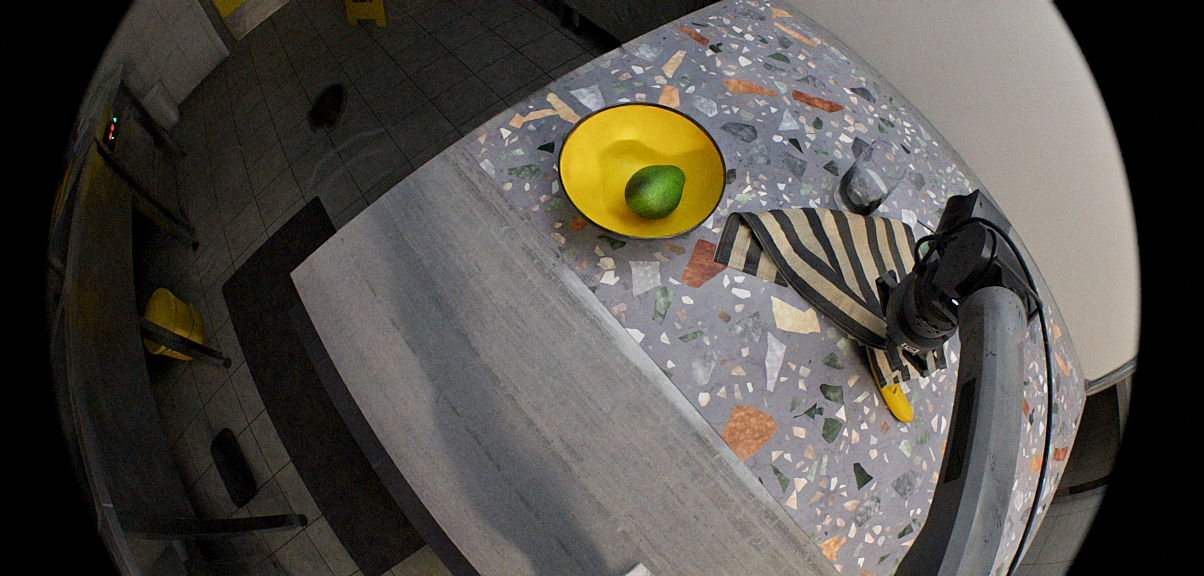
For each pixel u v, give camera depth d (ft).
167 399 3.925
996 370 0.539
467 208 1.996
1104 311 1.302
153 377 4.005
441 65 5.368
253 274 4.446
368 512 3.685
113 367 1.863
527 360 1.786
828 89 2.251
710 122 2.139
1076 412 1.575
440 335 1.817
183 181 5.006
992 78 1.550
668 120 1.891
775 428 1.686
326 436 3.899
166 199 4.297
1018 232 1.979
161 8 3.394
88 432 1.156
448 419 1.712
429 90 5.222
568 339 1.812
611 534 1.576
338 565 3.489
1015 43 1.204
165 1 3.357
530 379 1.763
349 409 1.725
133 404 1.973
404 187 2.039
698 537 1.566
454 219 1.980
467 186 2.033
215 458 3.634
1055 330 1.775
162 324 3.497
